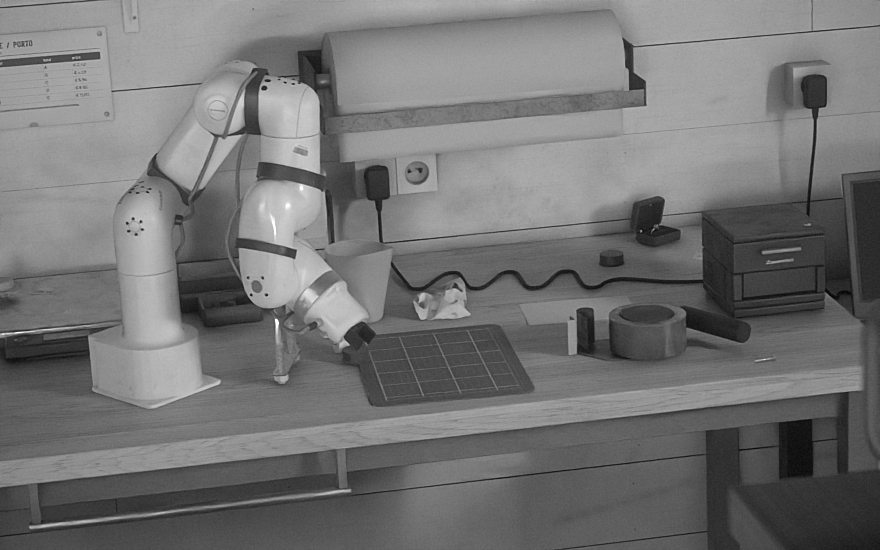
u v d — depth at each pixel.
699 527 3.911
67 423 2.982
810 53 3.705
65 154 3.521
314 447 2.933
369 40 3.415
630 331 3.099
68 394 3.091
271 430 2.920
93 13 3.467
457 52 3.419
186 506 2.931
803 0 3.677
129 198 3.000
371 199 3.564
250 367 3.163
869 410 0.790
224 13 3.505
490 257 3.626
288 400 3.026
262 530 3.760
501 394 3.002
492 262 3.598
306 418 2.956
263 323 3.352
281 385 3.085
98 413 3.013
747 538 0.801
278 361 3.079
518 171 3.668
